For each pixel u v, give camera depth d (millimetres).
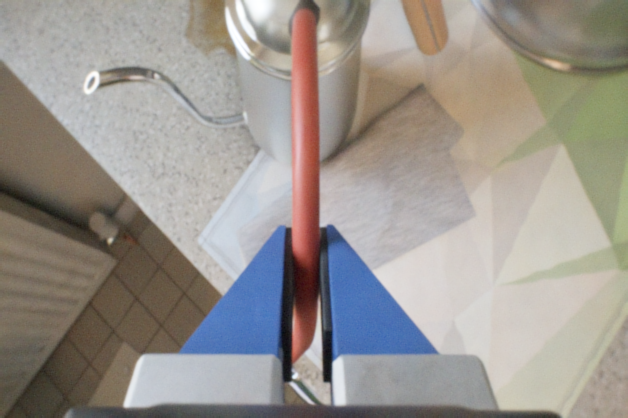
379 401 69
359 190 354
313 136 105
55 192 961
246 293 97
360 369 74
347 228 351
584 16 322
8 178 826
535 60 360
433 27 306
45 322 1028
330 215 352
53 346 1115
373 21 381
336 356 83
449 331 336
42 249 853
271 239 114
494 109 362
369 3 238
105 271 1126
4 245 756
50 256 888
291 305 104
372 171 355
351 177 353
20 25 401
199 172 369
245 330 88
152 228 1299
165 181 369
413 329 86
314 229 108
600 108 357
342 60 240
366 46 377
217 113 376
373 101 369
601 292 334
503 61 368
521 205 348
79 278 1036
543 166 352
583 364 326
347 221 351
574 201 346
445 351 333
